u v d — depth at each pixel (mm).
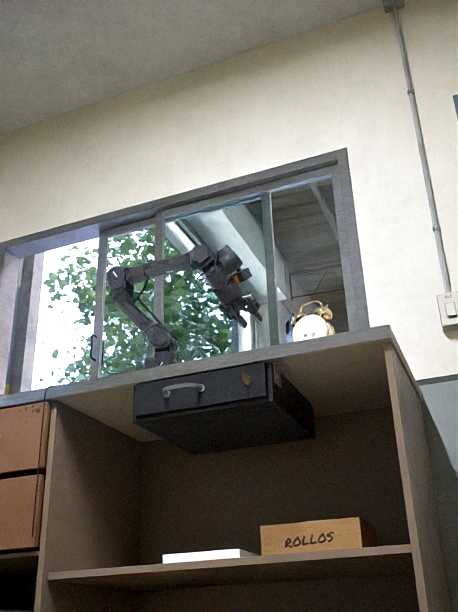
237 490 2206
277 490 2156
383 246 2366
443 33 2626
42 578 1775
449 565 1901
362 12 2825
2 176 3289
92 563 1993
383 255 2353
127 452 2299
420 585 1433
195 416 1817
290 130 2725
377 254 2363
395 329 2231
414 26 2693
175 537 2224
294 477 2152
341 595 1964
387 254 2348
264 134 2768
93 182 3035
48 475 1891
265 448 2226
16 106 3251
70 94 3191
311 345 1720
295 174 2664
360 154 2552
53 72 3068
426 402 2101
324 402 2074
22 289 4105
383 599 1918
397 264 2319
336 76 2744
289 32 2906
